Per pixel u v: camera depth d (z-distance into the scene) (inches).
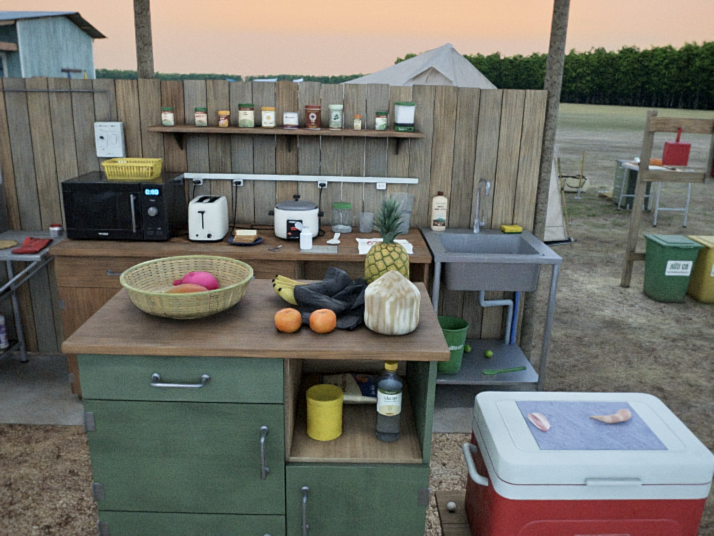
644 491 60.67
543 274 225.38
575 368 149.37
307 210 122.13
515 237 134.06
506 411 69.31
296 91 129.64
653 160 344.35
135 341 53.57
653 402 71.98
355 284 64.05
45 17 473.45
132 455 56.88
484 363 134.01
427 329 58.16
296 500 58.63
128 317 58.94
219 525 59.40
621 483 59.61
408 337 56.19
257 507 58.81
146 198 116.89
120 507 58.63
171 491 58.14
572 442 63.22
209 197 125.24
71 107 129.83
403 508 59.09
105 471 57.38
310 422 61.08
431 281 142.86
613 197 372.58
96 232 118.74
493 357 137.13
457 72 270.80
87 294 118.03
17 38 432.25
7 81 127.96
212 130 123.71
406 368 74.91
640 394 73.87
